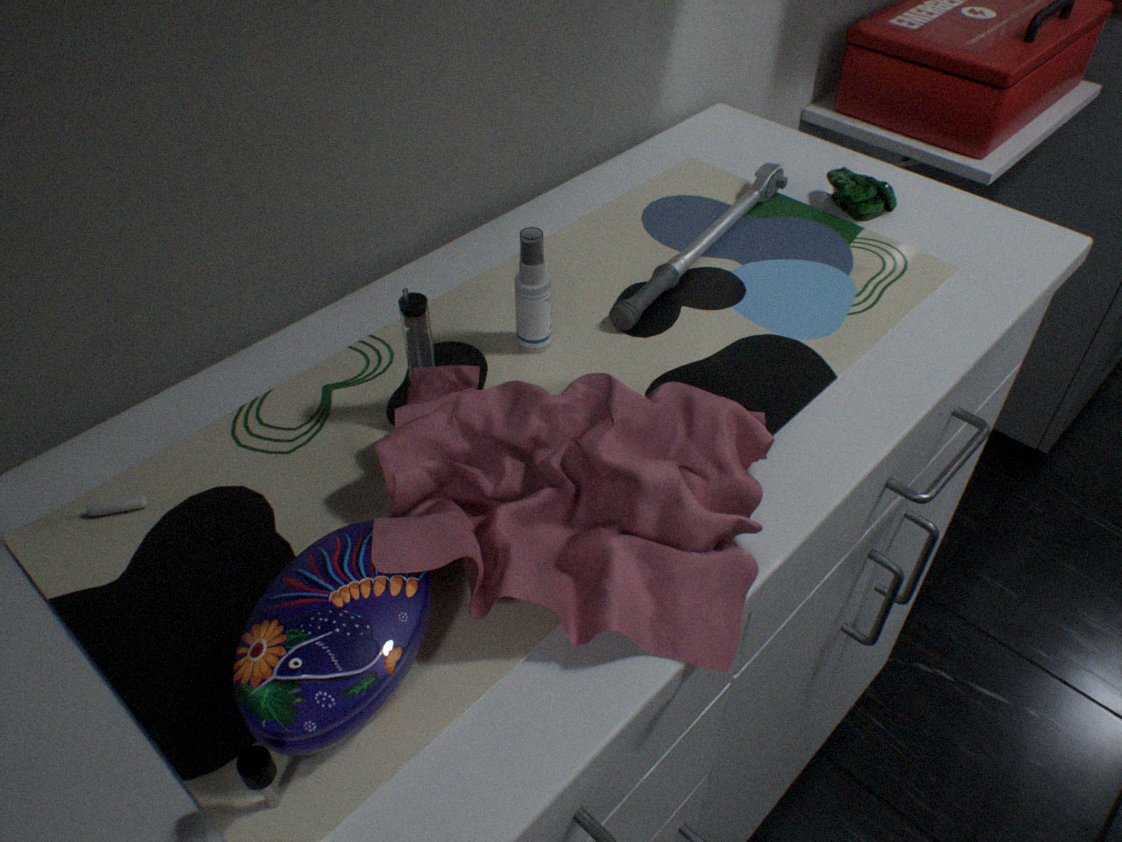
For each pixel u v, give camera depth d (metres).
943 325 0.802
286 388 0.737
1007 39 1.233
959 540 1.765
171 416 0.716
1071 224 1.600
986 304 0.825
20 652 0.559
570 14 0.909
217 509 0.641
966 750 1.449
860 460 0.679
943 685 1.534
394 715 0.524
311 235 0.803
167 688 0.537
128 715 0.528
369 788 0.493
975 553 1.742
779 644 0.786
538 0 0.868
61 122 0.606
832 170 0.952
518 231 0.919
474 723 0.524
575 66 0.951
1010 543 1.760
